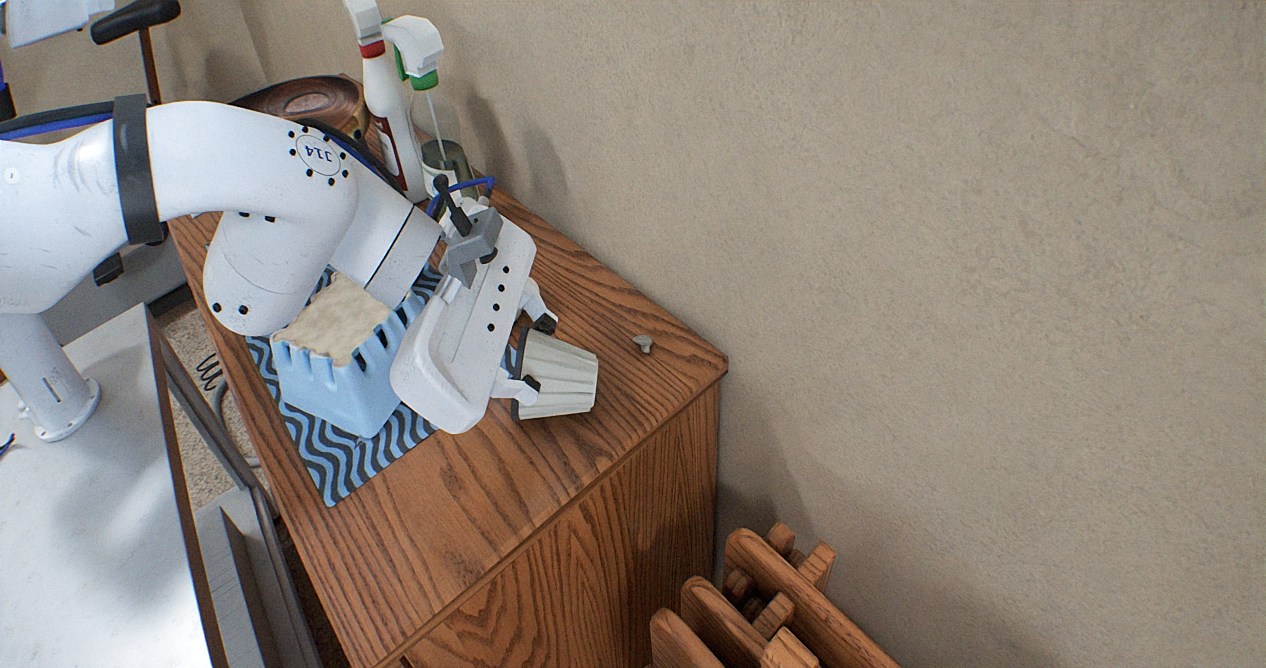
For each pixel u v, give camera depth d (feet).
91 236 0.937
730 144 1.758
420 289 2.475
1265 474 0.989
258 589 3.941
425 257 1.585
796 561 1.849
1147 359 1.112
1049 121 1.080
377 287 1.582
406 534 1.729
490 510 1.767
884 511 1.943
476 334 1.666
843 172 1.503
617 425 1.947
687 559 2.789
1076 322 1.203
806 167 1.585
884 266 1.532
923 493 1.771
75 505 2.561
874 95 1.345
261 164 1.107
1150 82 0.917
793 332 1.906
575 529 1.987
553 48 2.226
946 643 1.979
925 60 1.218
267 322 1.360
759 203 1.774
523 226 2.738
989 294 1.338
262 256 1.228
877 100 1.345
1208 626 1.197
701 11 1.619
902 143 1.345
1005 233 1.247
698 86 1.753
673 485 2.355
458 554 1.679
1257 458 0.994
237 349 2.309
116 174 0.934
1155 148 0.954
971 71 1.155
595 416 1.978
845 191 1.524
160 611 2.210
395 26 2.254
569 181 2.567
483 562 1.659
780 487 2.355
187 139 1.018
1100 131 1.016
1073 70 1.008
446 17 2.771
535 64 2.368
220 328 2.403
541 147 2.624
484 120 2.939
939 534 1.790
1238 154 0.848
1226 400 1.012
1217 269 0.946
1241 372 0.971
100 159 0.946
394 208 1.561
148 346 3.295
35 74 5.445
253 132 1.126
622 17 1.868
